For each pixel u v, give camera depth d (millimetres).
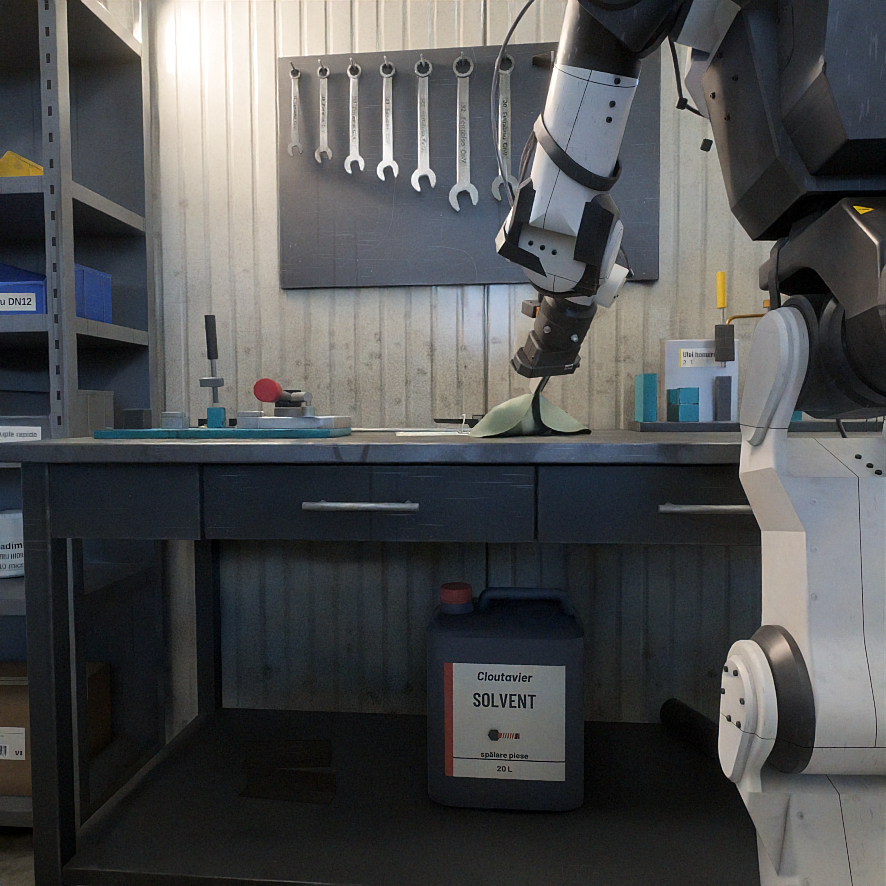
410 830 1249
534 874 1129
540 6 1676
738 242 1657
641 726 1655
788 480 691
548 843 1209
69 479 1117
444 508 1057
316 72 1721
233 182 1767
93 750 1704
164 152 1781
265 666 1818
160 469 1101
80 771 1466
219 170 1769
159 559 1791
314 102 1725
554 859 1166
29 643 1132
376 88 1709
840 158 594
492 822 1272
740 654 748
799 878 708
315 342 1766
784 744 689
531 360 1224
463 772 1298
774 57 634
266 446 1048
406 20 1708
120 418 1785
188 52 1763
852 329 583
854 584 686
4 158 1474
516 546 1741
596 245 809
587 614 1732
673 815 1291
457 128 1695
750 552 1688
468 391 1735
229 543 1812
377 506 1022
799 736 675
